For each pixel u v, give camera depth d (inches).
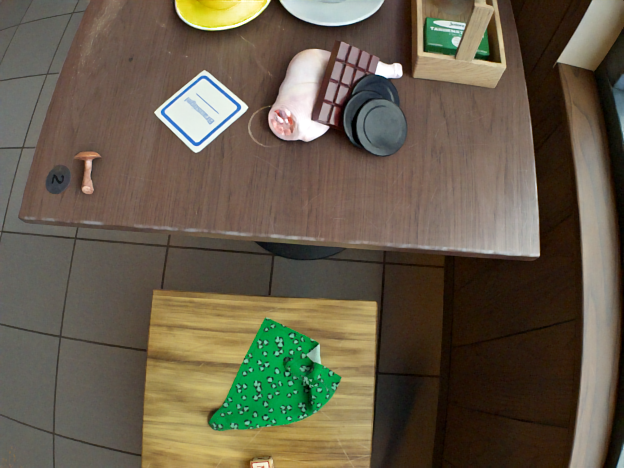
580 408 20.30
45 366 51.10
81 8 64.62
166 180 24.57
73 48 27.18
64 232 55.21
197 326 33.59
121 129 25.44
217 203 24.16
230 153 24.84
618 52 21.41
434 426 48.60
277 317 33.62
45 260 54.39
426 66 24.48
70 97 26.18
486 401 34.35
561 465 20.34
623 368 20.45
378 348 50.94
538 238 23.28
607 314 21.42
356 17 26.04
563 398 22.05
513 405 28.88
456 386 43.34
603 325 21.29
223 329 33.50
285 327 33.39
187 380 32.64
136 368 50.97
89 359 51.29
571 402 21.09
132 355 51.35
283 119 23.99
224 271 53.50
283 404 31.78
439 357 50.47
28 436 48.82
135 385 50.49
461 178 24.16
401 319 51.65
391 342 51.06
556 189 25.73
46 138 25.54
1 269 54.25
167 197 24.33
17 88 61.26
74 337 51.95
